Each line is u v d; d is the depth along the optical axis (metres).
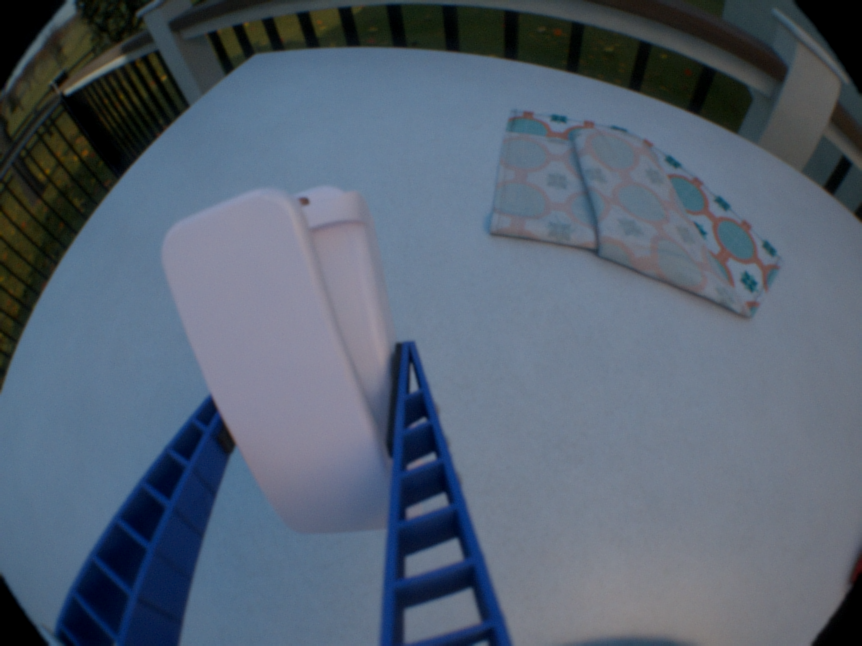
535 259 0.263
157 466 0.061
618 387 0.218
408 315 0.254
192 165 0.373
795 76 0.236
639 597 0.162
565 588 0.172
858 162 0.248
